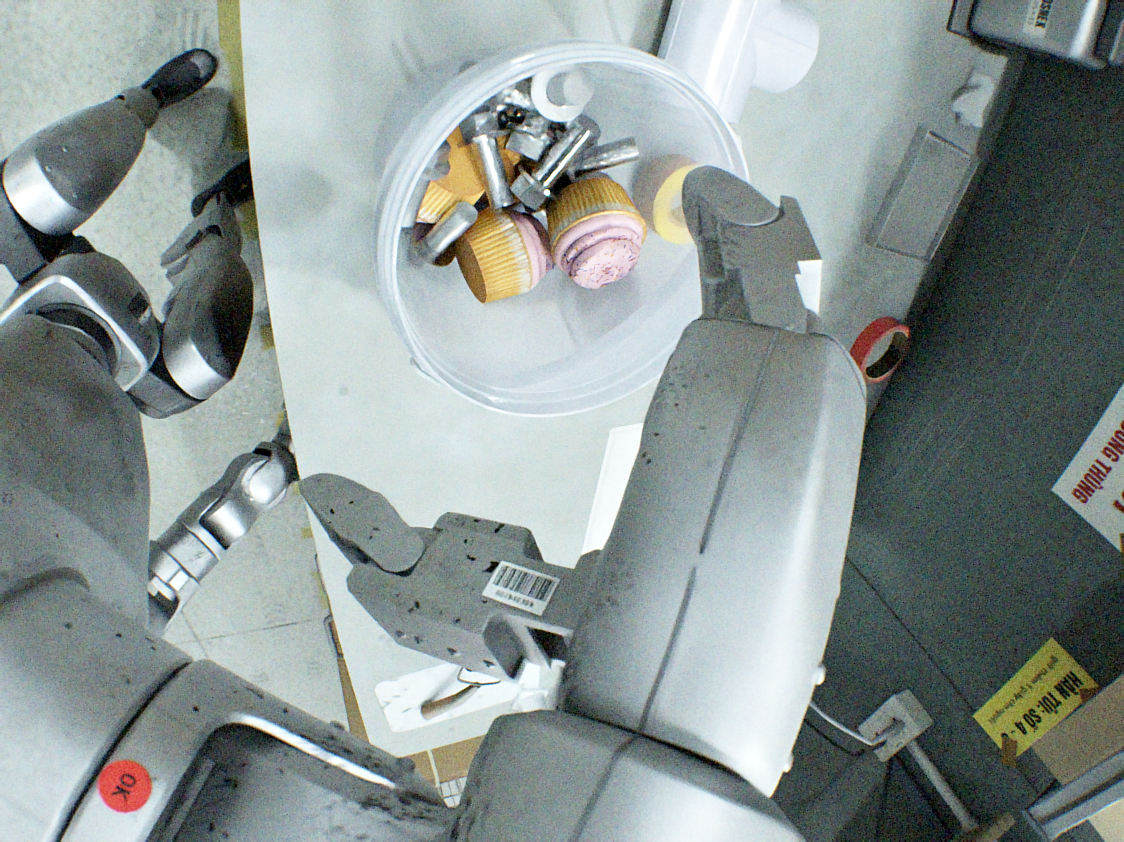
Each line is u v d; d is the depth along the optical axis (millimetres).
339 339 451
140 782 65
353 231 403
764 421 91
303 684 2204
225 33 887
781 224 136
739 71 355
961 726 723
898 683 835
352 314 442
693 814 65
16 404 282
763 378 97
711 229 162
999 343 637
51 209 417
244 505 541
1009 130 567
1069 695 569
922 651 789
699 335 108
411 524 611
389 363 482
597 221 334
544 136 324
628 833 64
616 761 70
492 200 341
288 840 71
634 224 344
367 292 436
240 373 1321
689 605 82
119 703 72
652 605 85
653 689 79
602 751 71
